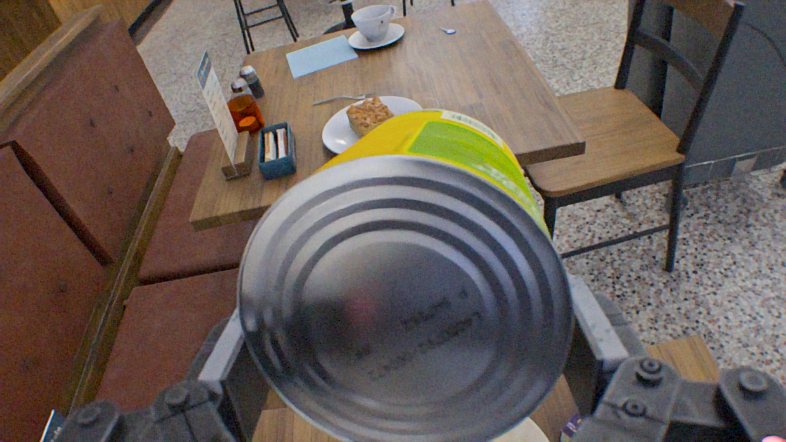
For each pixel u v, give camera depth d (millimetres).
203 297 1115
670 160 1110
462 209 98
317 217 104
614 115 1272
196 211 881
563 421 482
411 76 1056
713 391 86
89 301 1079
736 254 1396
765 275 1319
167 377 975
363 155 103
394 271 105
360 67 1141
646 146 1160
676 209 1235
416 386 113
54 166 1028
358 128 888
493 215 97
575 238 1596
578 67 2334
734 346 1200
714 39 1137
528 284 100
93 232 1127
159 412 95
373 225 103
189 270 1209
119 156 1293
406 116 175
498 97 926
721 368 1170
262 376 128
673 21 1285
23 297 872
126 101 1369
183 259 1226
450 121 159
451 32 1171
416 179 98
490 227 98
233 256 1195
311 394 121
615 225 1594
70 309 1006
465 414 114
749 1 1048
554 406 496
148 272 1224
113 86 1313
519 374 107
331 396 120
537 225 95
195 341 1028
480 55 1061
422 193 99
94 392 1081
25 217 920
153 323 1091
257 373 124
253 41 3536
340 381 118
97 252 1158
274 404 1229
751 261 1365
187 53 3713
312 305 112
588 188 1132
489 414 113
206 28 4061
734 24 881
